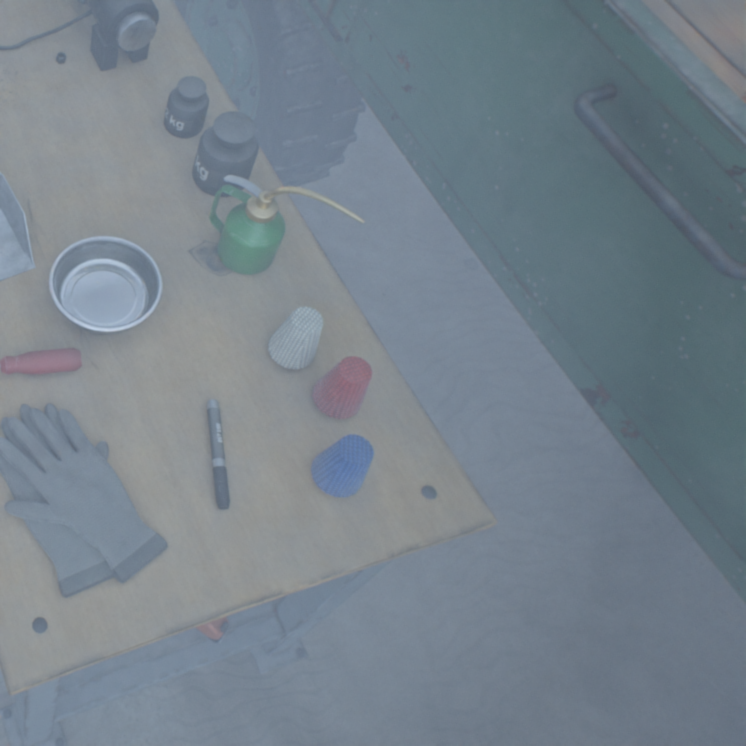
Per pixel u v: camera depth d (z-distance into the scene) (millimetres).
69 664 1058
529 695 1849
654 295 1116
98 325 1261
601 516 2022
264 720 1817
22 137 1439
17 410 1210
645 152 1073
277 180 1398
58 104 1472
